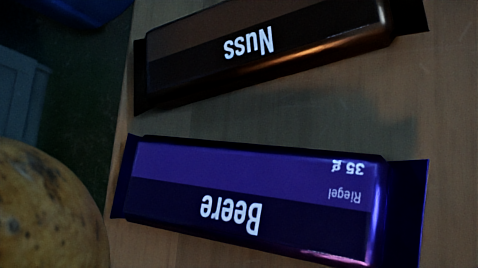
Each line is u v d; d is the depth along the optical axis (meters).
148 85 0.163
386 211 0.117
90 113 1.314
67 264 0.067
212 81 0.152
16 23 1.611
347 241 0.117
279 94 0.153
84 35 1.411
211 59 0.152
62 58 1.437
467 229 0.116
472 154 0.120
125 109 0.186
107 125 1.269
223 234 0.135
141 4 0.196
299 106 0.148
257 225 0.130
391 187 0.121
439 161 0.123
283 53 0.140
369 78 0.139
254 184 0.133
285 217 0.126
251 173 0.135
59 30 1.480
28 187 0.063
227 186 0.138
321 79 0.146
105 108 1.289
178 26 0.163
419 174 0.118
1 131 1.274
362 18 0.129
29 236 0.059
